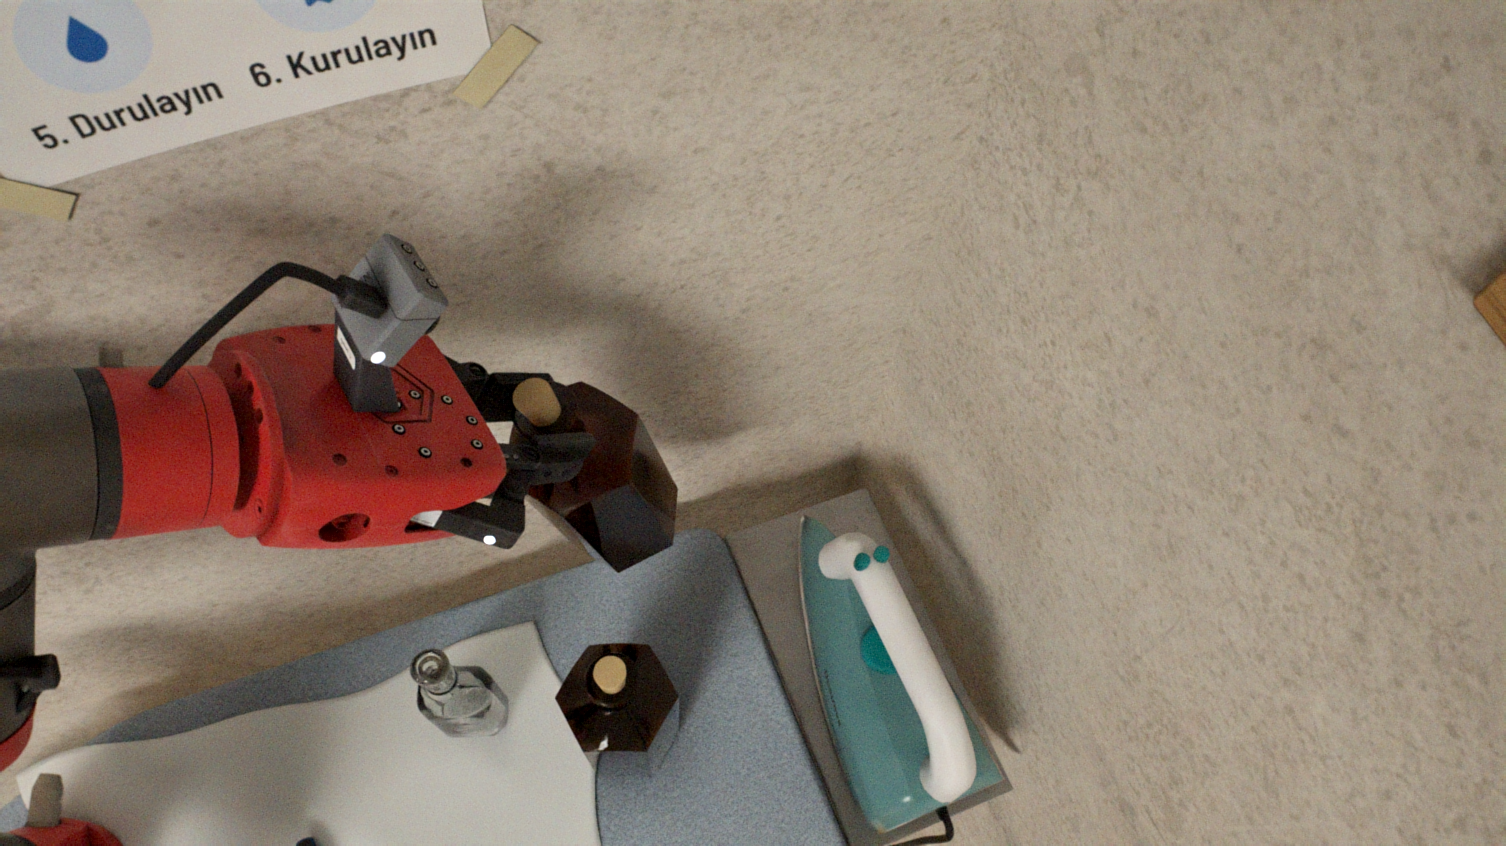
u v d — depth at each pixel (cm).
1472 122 25.0
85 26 28.5
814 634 74.6
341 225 41.7
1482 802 31.8
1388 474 32.6
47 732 76.9
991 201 53.8
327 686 71.4
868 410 83.1
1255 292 36.4
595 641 74.2
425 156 40.2
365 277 32.3
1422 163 27.2
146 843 64.8
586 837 67.3
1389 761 36.4
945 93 49.4
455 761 69.2
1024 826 80.1
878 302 66.7
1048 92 45.1
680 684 73.0
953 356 65.0
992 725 80.2
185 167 35.5
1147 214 41.3
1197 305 40.1
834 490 98.3
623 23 38.0
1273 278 35.3
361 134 37.8
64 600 59.6
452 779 68.7
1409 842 36.2
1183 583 47.5
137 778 67.0
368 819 66.8
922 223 59.8
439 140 39.7
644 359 61.7
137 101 31.9
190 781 67.2
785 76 44.1
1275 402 37.3
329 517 33.1
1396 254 29.4
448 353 53.2
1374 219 29.8
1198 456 43.3
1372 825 38.3
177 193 36.4
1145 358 44.8
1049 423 55.5
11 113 29.8
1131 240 43.0
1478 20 23.5
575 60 38.8
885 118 49.5
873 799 66.4
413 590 80.3
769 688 73.2
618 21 37.8
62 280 37.5
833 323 66.9
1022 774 76.9
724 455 79.9
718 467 81.7
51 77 29.5
